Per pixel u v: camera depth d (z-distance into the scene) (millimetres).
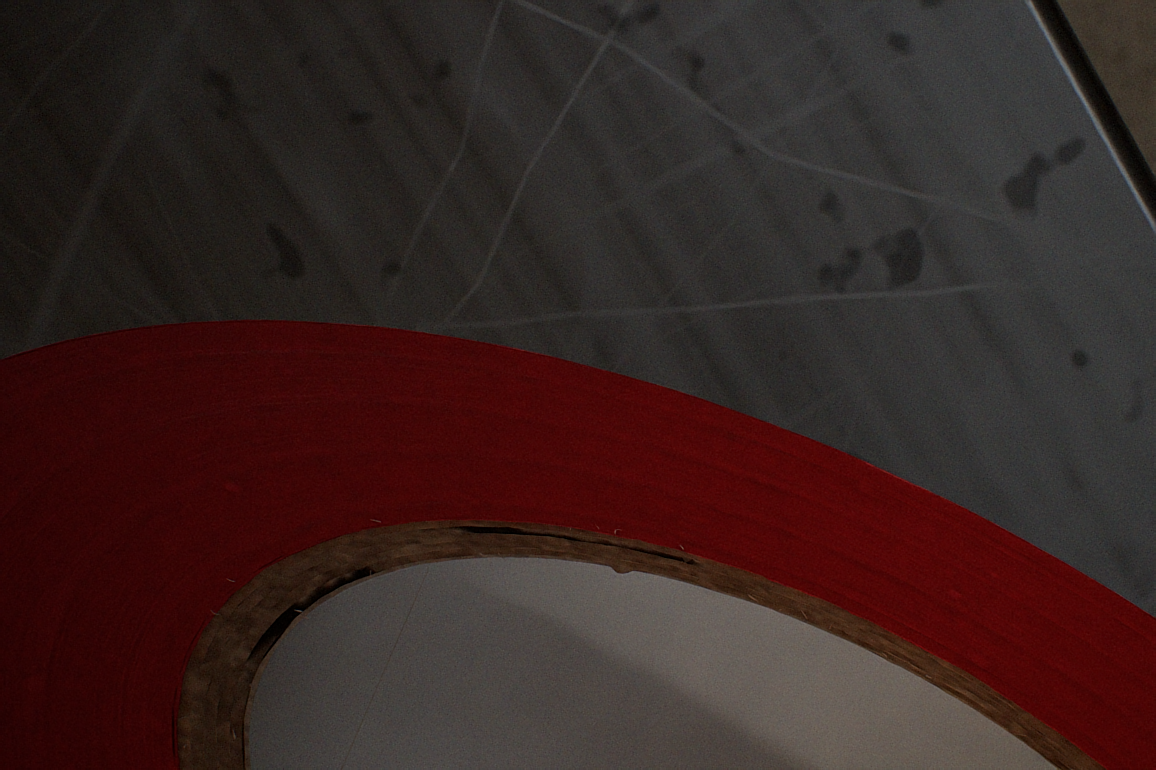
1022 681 145
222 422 138
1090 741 142
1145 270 248
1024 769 140
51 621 121
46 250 245
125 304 247
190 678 121
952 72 242
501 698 141
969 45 242
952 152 245
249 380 142
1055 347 250
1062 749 141
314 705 134
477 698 141
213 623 125
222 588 127
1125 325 250
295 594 128
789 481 153
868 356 250
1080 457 253
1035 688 145
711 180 245
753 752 145
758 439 155
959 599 149
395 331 151
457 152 243
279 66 241
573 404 151
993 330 249
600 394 153
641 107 243
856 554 149
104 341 140
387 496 138
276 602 128
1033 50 242
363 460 139
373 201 245
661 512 145
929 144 244
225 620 125
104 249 245
